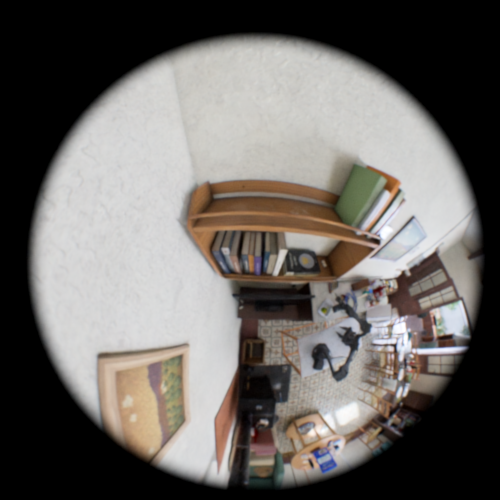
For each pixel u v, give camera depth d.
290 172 0.259
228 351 0.743
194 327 0.324
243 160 0.234
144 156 0.064
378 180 0.097
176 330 0.222
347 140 0.101
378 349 0.857
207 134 0.141
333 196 0.288
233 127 0.133
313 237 0.521
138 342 0.087
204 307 0.430
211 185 0.297
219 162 0.234
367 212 0.188
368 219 0.192
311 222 0.266
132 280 0.110
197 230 0.262
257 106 0.076
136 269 0.122
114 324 0.051
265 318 1.131
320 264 0.616
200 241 0.308
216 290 0.590
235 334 1.090
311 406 0.555
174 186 0.189
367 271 0.848
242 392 0.615
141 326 0.109
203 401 0.179
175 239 0.246
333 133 0.102
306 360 0.643
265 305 1.205
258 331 1.539
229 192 0.329
